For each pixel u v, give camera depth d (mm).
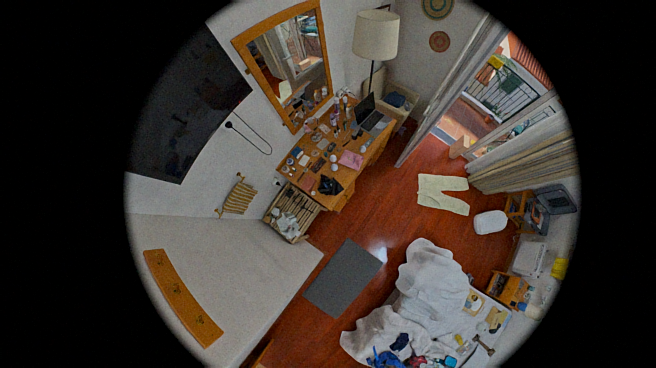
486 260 1691
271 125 824
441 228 1811
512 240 1732
